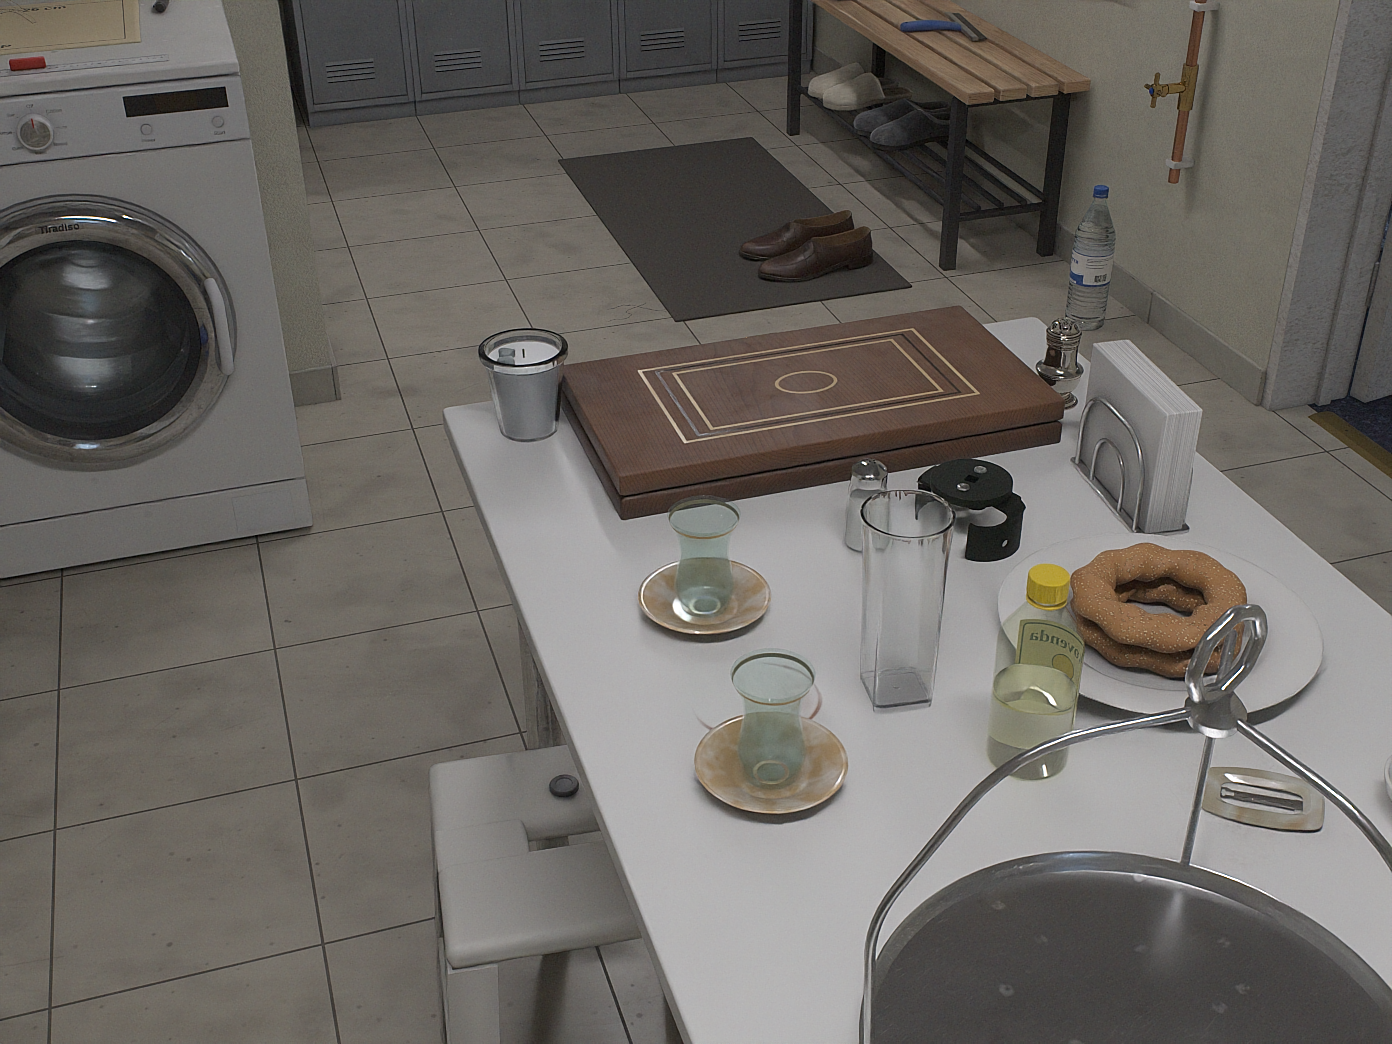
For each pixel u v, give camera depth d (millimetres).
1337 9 2820
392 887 2124
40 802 2273
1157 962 1032
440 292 3754
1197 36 3161
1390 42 2851
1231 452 3074
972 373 1641
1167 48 3328
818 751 1202
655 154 4526
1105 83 3577
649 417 1569
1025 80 3605
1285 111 3002
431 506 2942
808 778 1185
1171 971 1025
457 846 1563
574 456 1604
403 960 2016
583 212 4174
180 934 2058
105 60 2415
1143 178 3496
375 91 4777
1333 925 1062
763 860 1120
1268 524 1481
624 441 1529
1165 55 3339
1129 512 1487
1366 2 2794
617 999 1959
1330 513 2883
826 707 1262
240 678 2511
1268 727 1235
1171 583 1346
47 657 2564
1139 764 1200
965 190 4276
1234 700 808
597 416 1572
